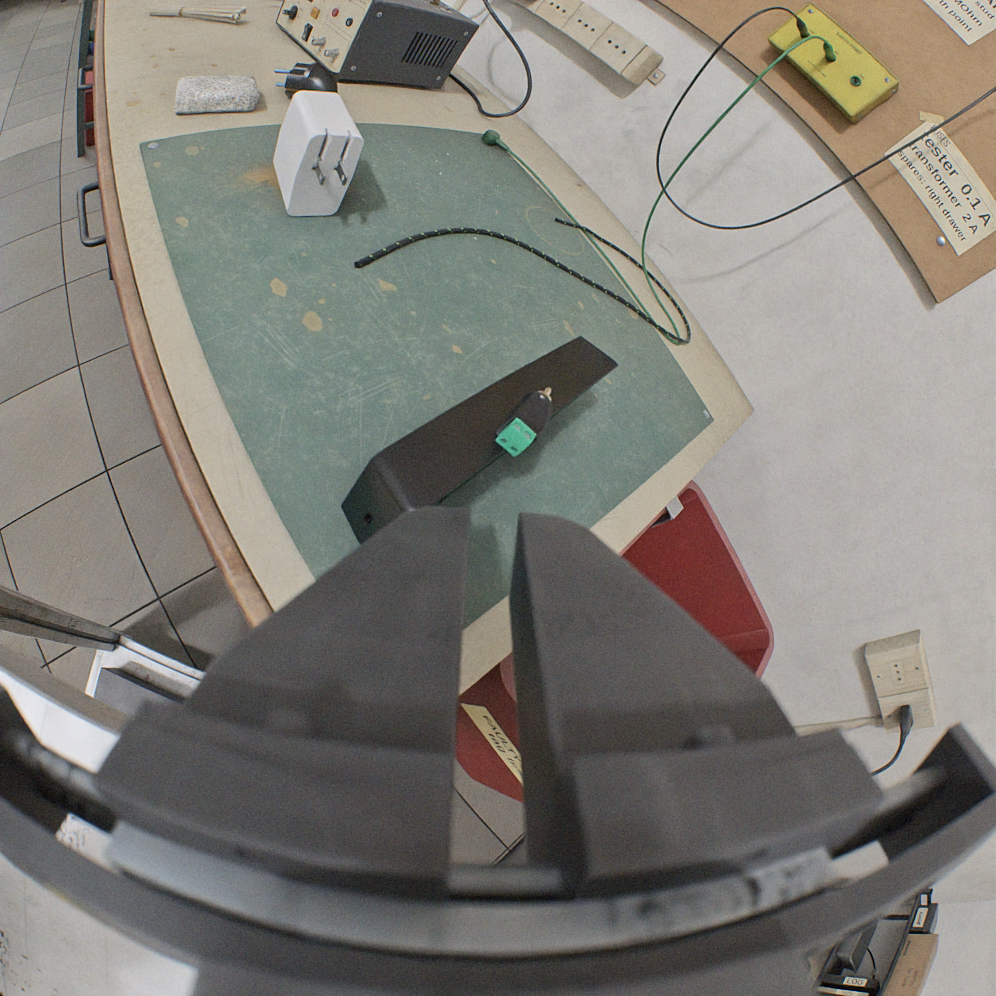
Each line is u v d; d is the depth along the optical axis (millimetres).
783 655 590
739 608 481
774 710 52
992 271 226
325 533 198
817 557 503
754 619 471
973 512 327
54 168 853
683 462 366
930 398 333
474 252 323
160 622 802
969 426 306
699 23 285
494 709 337
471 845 955
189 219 208
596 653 63
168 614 819
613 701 54
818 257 365
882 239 304
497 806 1033
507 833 1012
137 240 188
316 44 310
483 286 312
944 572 372
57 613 376
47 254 818
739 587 471
